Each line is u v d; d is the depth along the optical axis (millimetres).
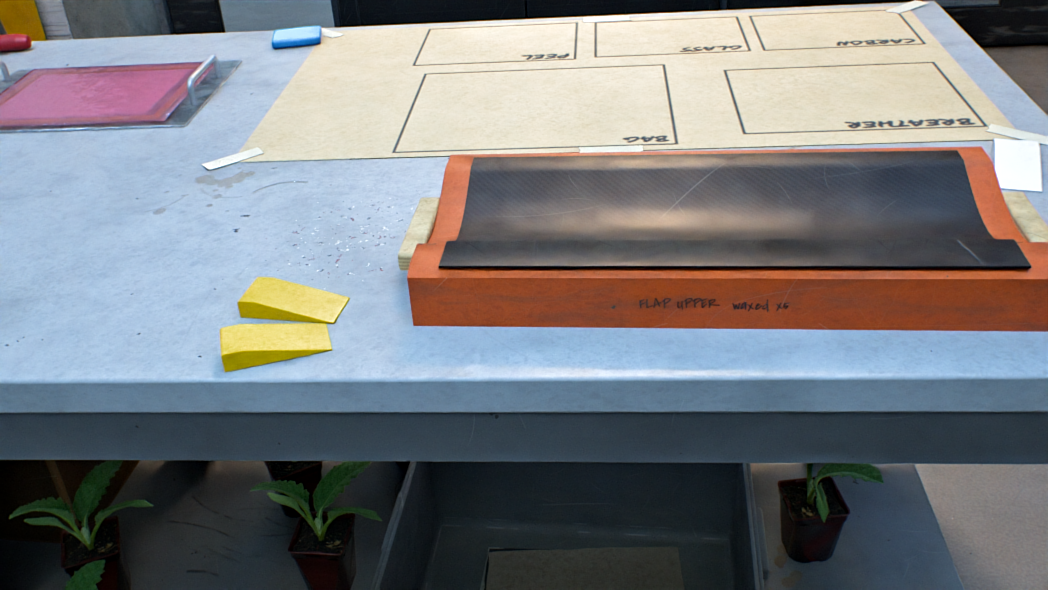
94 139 1449
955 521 1924
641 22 1724
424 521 1594
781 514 1597
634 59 1569
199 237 1165
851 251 913
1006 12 3983
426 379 903
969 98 1346
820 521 1525
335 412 931
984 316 894
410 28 1789
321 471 1721
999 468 2036
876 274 890
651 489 1596
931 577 1535
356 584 1605
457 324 968
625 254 937
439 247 979
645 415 920
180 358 956
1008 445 902
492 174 1115
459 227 1066
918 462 921
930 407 870
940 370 859
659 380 880
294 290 1021
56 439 1000
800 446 923
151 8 4335
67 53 1812
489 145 1327
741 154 1103
